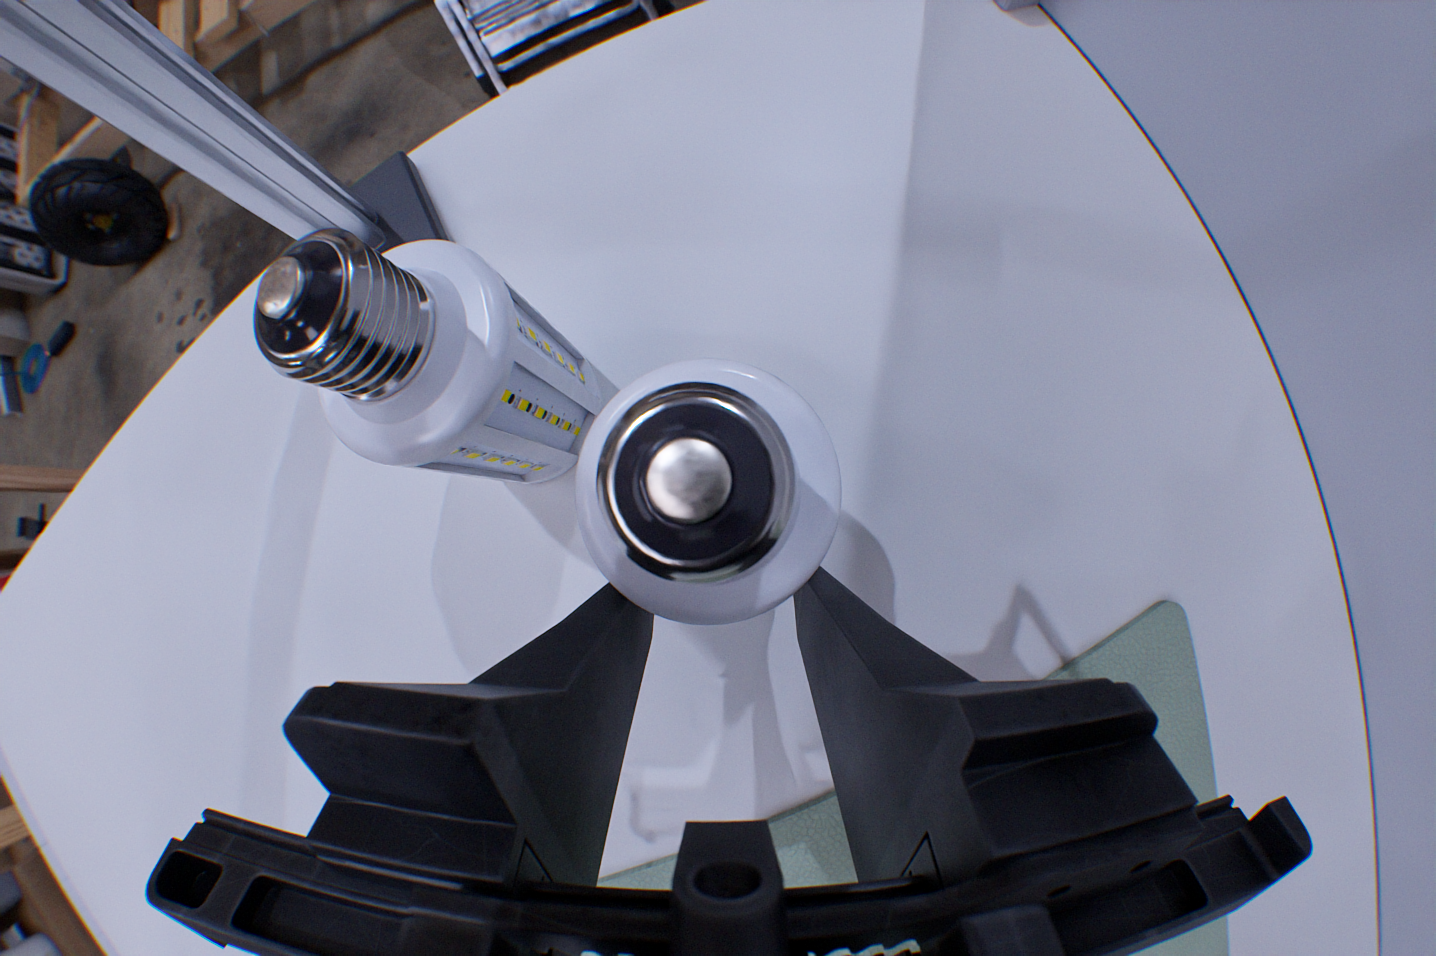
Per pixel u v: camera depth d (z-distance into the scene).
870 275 0.168
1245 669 0.178
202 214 0.934
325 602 0.162
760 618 0.168
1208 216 0.170
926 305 0.169
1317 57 0.091
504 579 0.165
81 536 0.154
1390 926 0.182
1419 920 0.160
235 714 0.160
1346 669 0.182
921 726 0.060
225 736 0.160
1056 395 0.171
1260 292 0.166
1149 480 0.174
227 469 0.159
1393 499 0.141
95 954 0.776
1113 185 0.172
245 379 0.158
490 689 0.061
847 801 0.089
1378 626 0.165
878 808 0.074
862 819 0.081
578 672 0.074
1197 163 0.159
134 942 0.156
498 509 0.164
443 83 0.963
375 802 0.051
